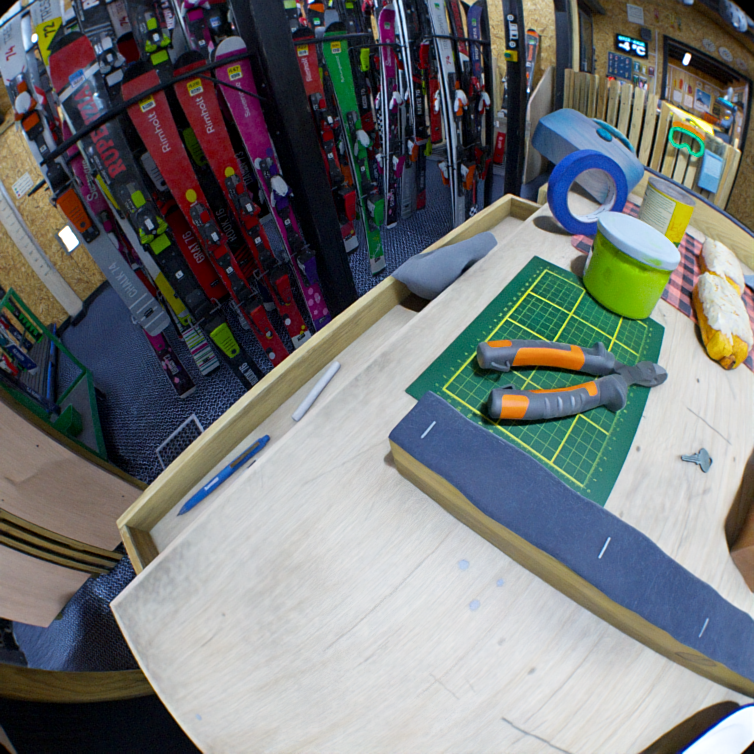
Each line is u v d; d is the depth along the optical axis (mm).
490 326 275
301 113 675
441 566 176
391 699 128
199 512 280
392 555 185
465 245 326
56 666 540
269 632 161
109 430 1383
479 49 892
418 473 175
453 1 653
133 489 880
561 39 1170
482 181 2295
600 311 267
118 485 820
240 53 468
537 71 1640
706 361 213
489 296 301
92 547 796
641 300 230
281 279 972
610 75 1891
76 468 663
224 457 311
